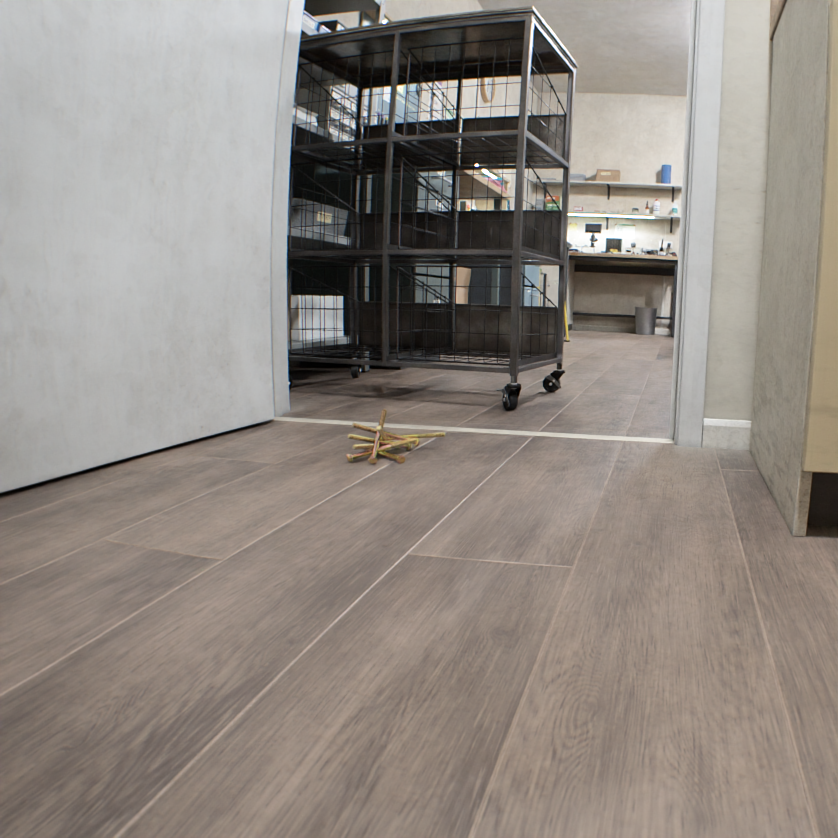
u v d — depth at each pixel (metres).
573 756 0.383
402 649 0.491
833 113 0.705
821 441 0.775
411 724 0.398
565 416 1.599
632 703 0.446
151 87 0.871
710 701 0.453
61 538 0.599
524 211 1.937
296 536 0.704
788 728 0.423
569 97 1.843
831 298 0.744
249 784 0.314
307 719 0.385
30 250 0.708
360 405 1.603
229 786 0.309
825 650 0.531
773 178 1.127
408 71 1.552
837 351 0.755
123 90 0.817
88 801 0.270
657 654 0.516
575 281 6.682
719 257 1.265
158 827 0.266
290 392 1.759
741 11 1.174
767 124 1.216
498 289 3.575
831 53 0.692
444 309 2.030
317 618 0.523
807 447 0.777
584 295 6.707
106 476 0.842
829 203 0.724
